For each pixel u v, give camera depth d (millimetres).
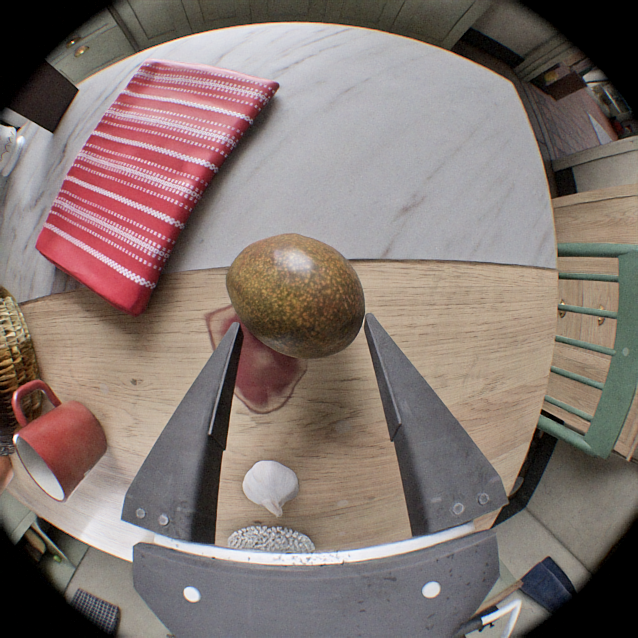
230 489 214
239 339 151
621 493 390
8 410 100
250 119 155
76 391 180
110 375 183
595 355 693
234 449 207
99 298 173
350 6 474
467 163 191
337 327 123
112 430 191
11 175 115
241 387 199
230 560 57
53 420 132
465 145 188
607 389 227
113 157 144
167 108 143
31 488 182
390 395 107
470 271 208
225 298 188
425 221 195
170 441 88
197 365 192
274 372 200
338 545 246
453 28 482
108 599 451
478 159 191
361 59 162
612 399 210
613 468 551
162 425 196
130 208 154
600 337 664
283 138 172
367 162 182
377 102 173
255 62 153
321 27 148
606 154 509
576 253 297
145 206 156
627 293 191
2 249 134
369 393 213
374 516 241
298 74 161
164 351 187
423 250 198
